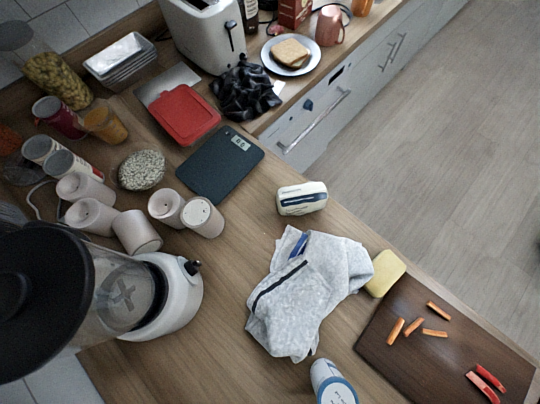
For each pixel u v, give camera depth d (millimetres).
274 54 808
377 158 1715
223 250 593
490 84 1946
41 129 748
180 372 500
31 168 689
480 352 487
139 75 799
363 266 531
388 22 1032
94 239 611
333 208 627
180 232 613
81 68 794
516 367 476
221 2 659
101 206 544
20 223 495
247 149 680
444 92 1927
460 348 490
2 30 585
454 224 1522
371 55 1137
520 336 1285
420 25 1450
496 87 1933
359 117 1855
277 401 478
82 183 561
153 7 837
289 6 826
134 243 528
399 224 1530
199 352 513
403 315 515
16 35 577
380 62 1319
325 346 511
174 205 534
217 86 764
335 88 1033
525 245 1462
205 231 544
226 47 728
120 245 604
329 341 514
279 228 610
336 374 406
